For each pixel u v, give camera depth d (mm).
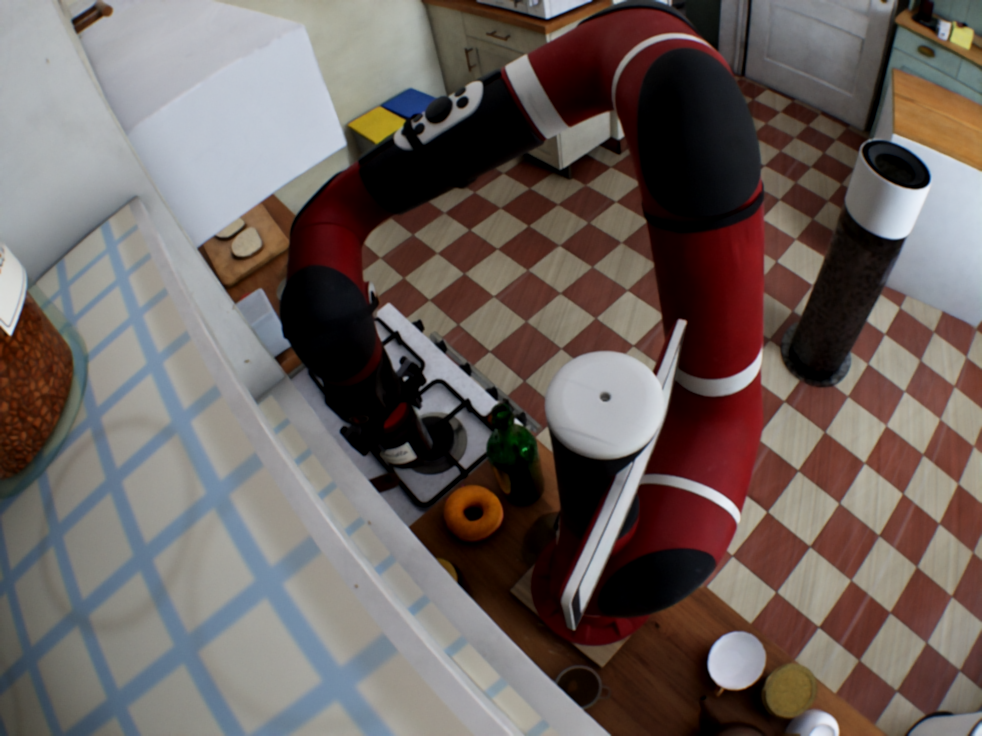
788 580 1595
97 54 481
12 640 145
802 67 2942
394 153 559
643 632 821
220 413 199
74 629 149
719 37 3274
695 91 358
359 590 155
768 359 2094
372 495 422
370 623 148
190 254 367
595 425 369
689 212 412
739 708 714
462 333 2376
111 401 211
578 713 309
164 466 188
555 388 391
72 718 128
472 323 2400
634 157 420
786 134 2923
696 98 359
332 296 534
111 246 282
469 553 944
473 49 2611
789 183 2670
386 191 580
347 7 2357
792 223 2500
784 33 2870
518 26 2225
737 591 1611
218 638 148
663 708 739
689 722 717
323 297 530
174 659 143
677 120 370
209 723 130
